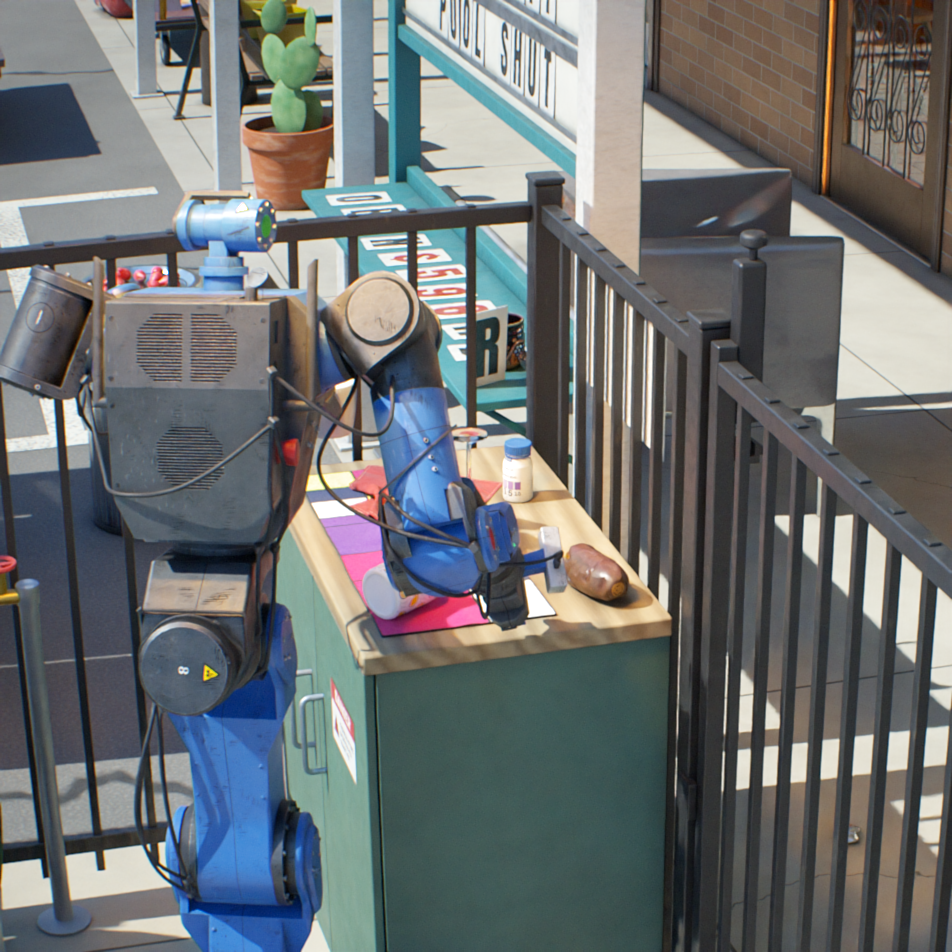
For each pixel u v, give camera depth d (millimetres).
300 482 2839
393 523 2763
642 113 4115
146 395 2650
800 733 4783
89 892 4125
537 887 3502
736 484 3149
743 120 9370
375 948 3449
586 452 4085
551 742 3409
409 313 2727
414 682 3290
